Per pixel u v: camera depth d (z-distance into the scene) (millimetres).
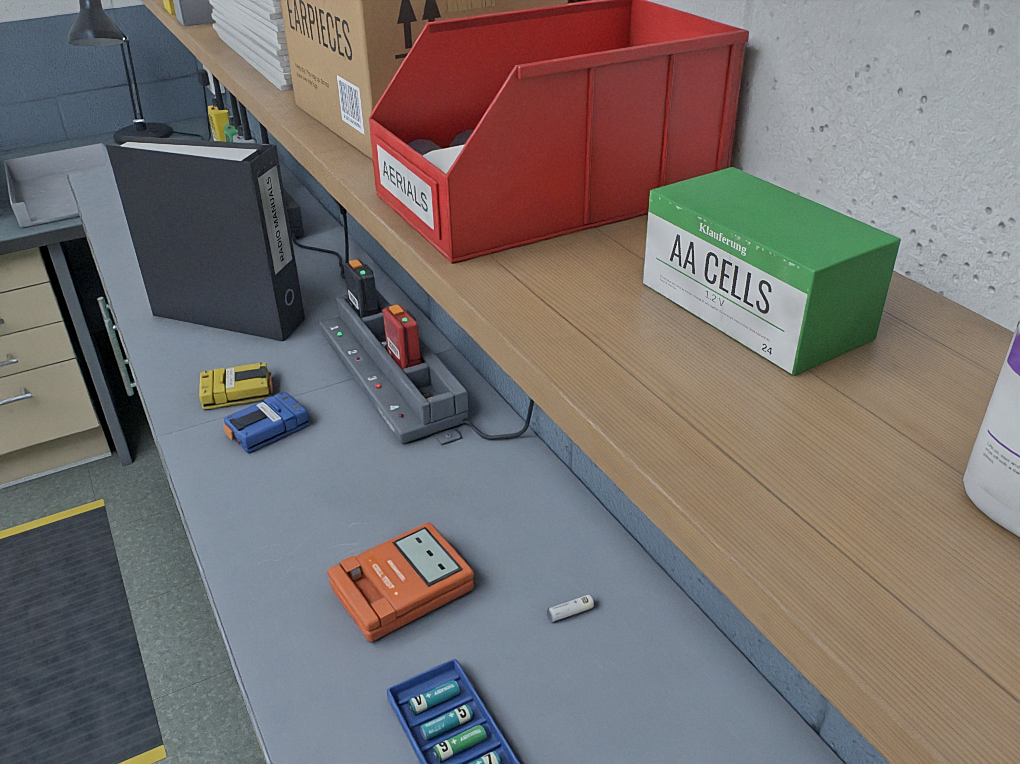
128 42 2535
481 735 799
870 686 318
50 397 2352
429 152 654
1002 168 499
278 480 1119
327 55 777
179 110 2763
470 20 663
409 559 955
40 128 2596
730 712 833
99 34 2222
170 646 2016
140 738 1818
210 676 1947
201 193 1288
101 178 1991
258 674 876
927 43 518
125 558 2247
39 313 2228
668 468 421
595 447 454
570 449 1124
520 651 895
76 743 1808
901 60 537
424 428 1172
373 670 878
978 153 510
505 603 948
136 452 2605
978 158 511
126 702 1890
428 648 900
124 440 2511
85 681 1935
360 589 939
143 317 1466
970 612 345
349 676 873
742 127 679
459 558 957
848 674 324
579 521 1051
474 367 1340
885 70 549
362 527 1047
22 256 2140
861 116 576
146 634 2045
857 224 492
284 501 1087
